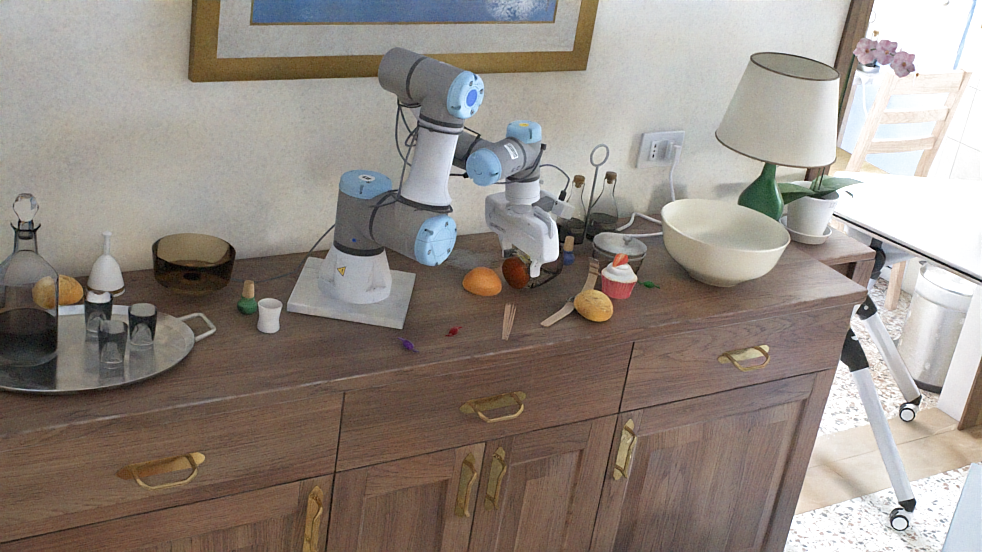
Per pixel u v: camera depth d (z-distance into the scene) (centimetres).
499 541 246.8
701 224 274.5
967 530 216.0
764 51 292.5
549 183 274.8
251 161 234.8
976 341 403.2
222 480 204.5
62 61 209.0
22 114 209.1
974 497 225.9
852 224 338.5
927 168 464.6
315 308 224.1
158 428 194.0
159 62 217.7
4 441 179.7
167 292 224.4
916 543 345.3
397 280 238.3
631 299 250.3
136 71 216.3
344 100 239.8
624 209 289.8
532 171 235.1
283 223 243.9
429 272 247.7
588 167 278.8
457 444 228.8
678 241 256.3
